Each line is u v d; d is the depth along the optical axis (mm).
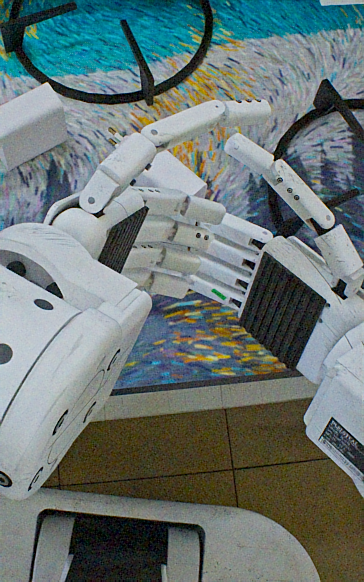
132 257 475
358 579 1178
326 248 465
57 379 255
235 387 1065
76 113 683
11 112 612
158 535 870
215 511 873
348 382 434
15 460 256
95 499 883
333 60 697
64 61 704
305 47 703
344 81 688
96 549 821
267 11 720
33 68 694
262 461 1255
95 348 266
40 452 257
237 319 609
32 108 613
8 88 695
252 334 546
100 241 376
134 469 1257
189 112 398
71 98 688
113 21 720
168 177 586
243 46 705
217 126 674
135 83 693
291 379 1066
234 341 603
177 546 856
